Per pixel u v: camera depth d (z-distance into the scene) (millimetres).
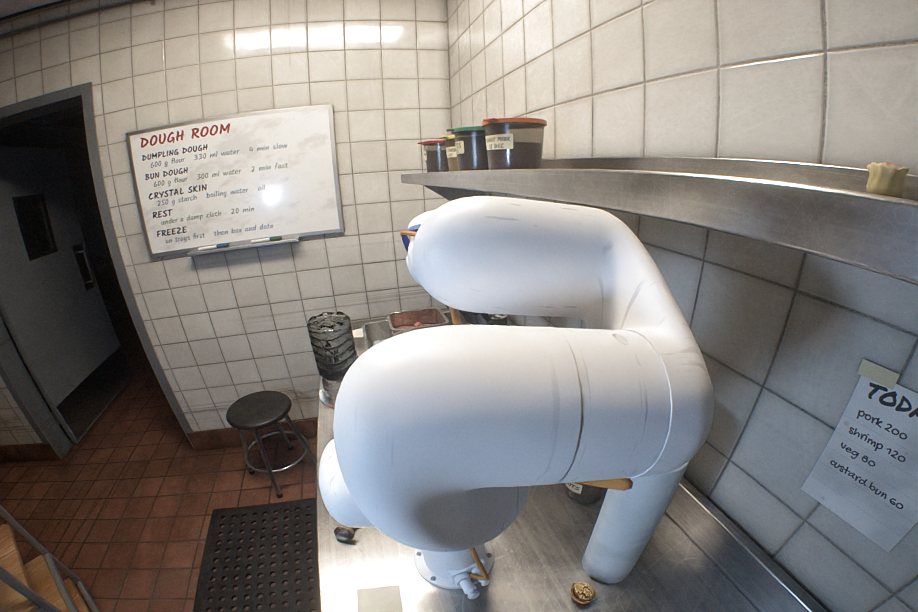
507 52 938
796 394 379
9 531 703
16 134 2168
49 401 1593
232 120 1296
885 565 239
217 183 1381
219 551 1243
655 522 399
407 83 1454
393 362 145
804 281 357
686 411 146
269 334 1731
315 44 1275
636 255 208
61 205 1832
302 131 1404
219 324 1635
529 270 212
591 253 214
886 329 268
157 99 1166
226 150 1339
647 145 560
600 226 219
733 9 328
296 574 1182
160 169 1276
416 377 139
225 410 1812
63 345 1800
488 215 211
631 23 498
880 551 249
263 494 1589
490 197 227
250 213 1476
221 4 1077
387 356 148
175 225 1388
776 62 310
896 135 220
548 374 145
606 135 651
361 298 1797
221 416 1818
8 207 1350
